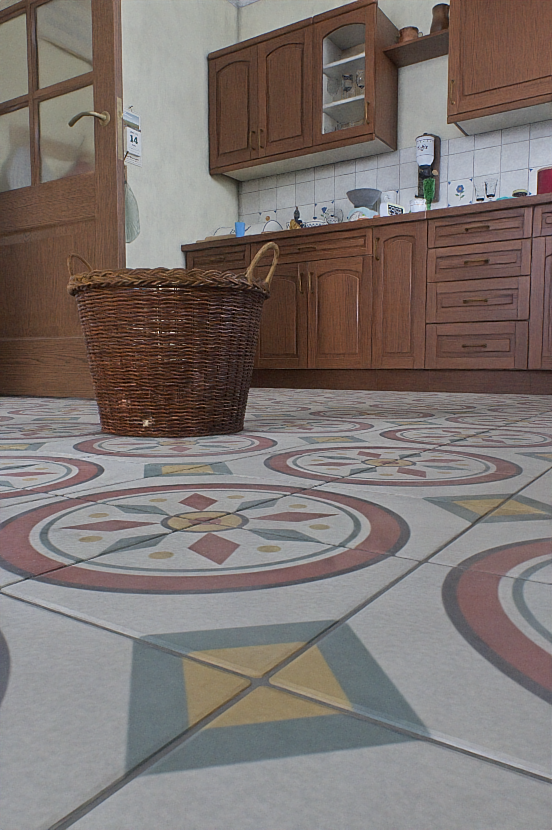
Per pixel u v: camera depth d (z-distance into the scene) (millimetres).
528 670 279
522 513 577
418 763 214
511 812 191
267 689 263
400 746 223
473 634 316
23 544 475
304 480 742
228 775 208
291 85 3786
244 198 4438
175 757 217
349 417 1659
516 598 365
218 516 567
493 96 3146
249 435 1218
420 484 717
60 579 397
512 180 3439
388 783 204
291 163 4048
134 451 990
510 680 270
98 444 1077
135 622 331
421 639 311
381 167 3857
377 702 252
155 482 727
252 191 4397
